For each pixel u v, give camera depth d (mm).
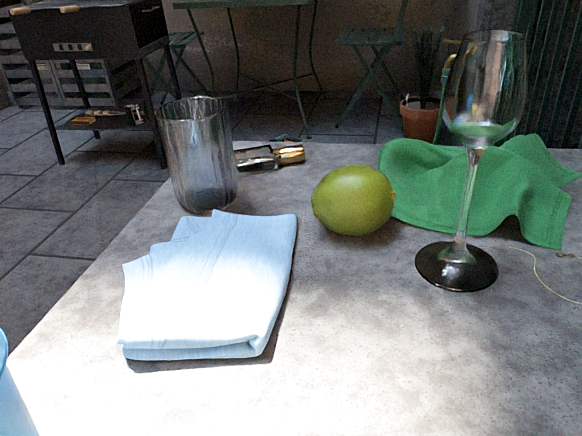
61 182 2353
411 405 267
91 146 2731
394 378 283
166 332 294
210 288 340
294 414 267
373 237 409
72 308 356
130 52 2117
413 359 295
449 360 292
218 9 3170
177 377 295
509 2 1559
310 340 313
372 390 277
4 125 3141
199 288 341
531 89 1696
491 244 389
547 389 270
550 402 263
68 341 327
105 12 2037
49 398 288
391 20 2986
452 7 2861
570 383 273
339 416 264
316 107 3047
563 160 507
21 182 2385
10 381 177
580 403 261
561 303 327
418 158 489
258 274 343
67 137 2880
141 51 2123
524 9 1492
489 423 255
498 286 346
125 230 445
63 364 310
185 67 3133
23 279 1698
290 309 340
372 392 276
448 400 268
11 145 2823
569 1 1107
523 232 387
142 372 300
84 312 351
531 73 1406
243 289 327
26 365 311
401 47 3064
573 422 252
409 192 444
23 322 1506
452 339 306
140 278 368
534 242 384
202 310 315
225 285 338
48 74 3215
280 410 270
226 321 299
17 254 1835
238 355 299
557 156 515
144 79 2175
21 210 2133
